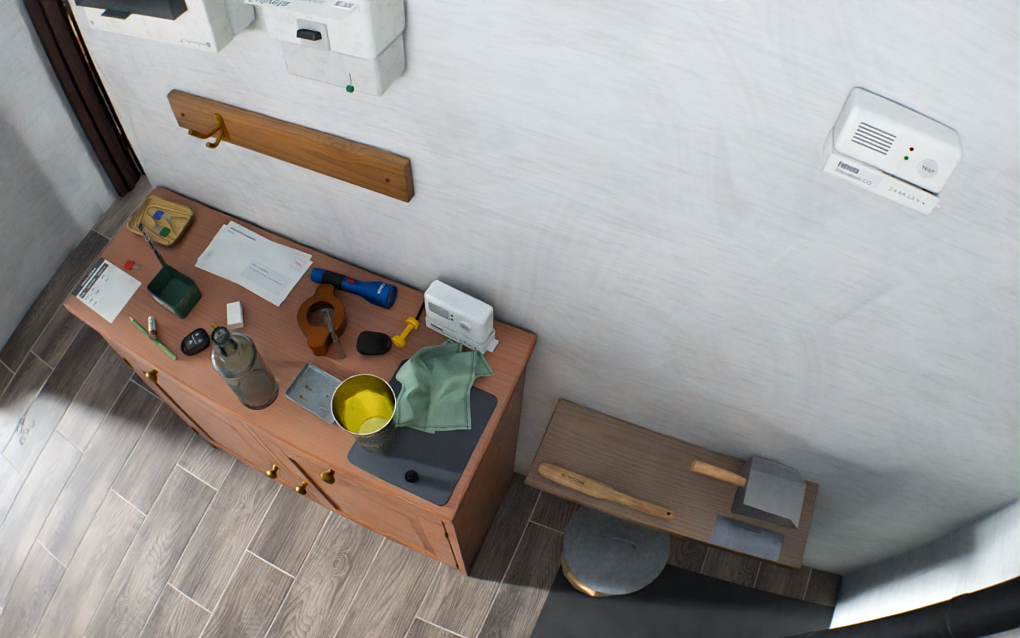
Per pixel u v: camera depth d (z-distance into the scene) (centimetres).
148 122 107.3
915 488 100.7
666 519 106.3
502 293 102.7
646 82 61.7
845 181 60.0
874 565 138.2
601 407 121.5
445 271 104.6
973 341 67.5
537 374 121.0
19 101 166.9
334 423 95.6
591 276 89.7
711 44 55.4
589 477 114.8
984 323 64.5
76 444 169.6
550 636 147.5
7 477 157.9
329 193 101.2
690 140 65.4
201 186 118.2
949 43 43.3
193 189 121.0
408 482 90.0
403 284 114.4
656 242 79.2
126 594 142.9
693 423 112.5
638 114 65.3
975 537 98.8
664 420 115.8
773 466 111.1
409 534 132.3
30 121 175.1
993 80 43.1
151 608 141.8
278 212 112.7
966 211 54.5
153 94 99.1
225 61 84.4
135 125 110.7
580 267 89.2
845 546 134.8
